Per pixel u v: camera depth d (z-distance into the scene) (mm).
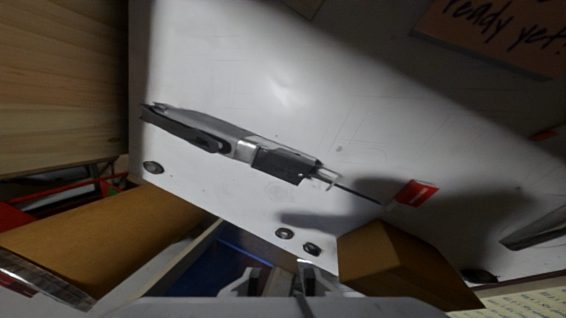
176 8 129
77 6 124
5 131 141
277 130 163
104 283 582
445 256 195
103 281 577
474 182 142
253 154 143
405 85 119
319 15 110
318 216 213
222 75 148
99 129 199
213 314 77
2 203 953
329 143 157
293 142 166
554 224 134
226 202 248
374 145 147
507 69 101
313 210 210
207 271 2442
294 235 249
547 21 84
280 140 168
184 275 2835
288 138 165
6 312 864
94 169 1391
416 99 121
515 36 90
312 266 396
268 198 219
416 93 119
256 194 221
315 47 120
